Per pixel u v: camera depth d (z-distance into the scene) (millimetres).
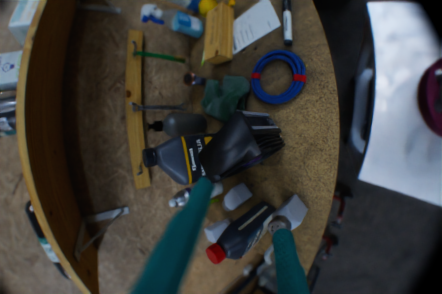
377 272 372
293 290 52
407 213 308
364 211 565
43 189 138
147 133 423
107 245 332
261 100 291
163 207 465
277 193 285
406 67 98
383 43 124
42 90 149
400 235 315
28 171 111
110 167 353
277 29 219
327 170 195
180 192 363
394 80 130
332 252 719
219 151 212
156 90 431
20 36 94
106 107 337
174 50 457
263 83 279
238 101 308
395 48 105
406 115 121
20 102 97
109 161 351
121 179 375
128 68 349
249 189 351
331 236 748
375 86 171
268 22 229
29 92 110
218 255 190
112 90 343
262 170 314
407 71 98
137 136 386
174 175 276
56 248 126
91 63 290
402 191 132
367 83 408
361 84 435
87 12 241
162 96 446
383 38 119
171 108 422
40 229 137
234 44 318
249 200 355
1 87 82
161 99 445
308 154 223
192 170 287
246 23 272
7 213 138
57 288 187
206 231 378
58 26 151
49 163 174
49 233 123
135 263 387
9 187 153
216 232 360
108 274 317
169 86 459
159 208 455
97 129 326
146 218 424
